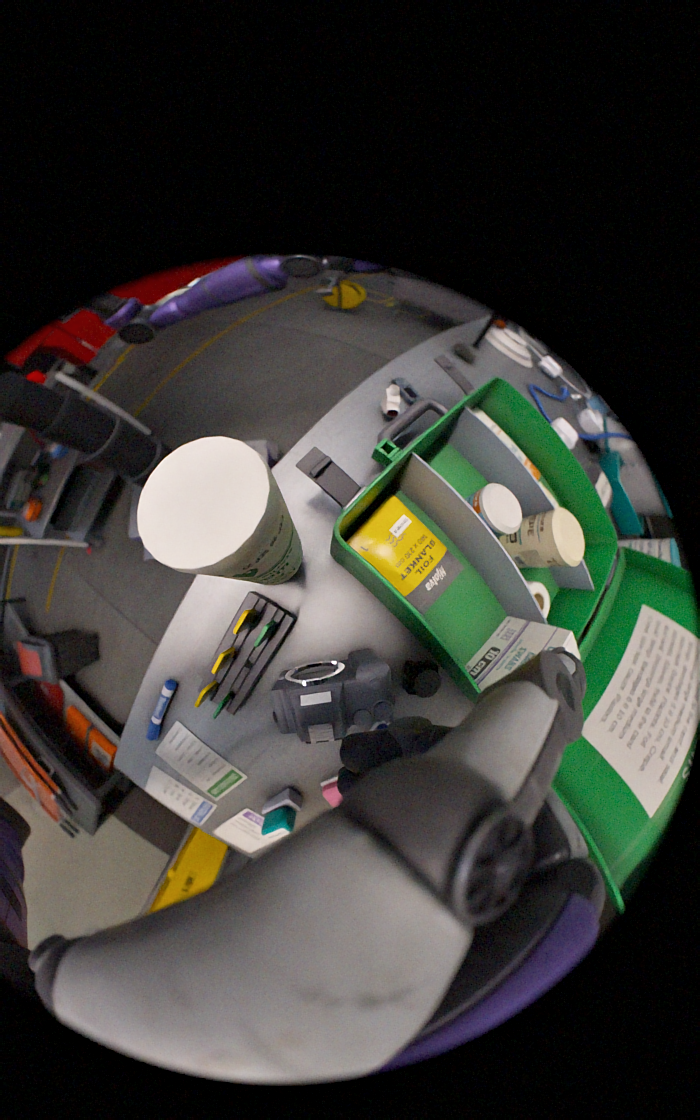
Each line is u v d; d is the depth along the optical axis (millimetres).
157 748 382
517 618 202
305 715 217
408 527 205
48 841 886
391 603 214
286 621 258
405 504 210
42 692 1384
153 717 342
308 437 204
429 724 110
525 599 166
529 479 114
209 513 74
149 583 1223
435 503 179
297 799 344
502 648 206
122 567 1216
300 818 384
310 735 218
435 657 248
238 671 285
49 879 681
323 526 240
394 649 271
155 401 808
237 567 95
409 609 175
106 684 1514
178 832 1694
